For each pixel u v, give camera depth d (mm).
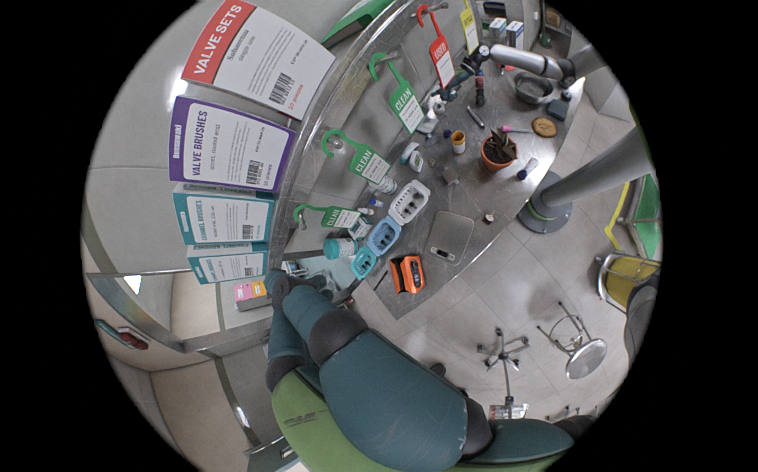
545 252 639
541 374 442
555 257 579
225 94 121
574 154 380
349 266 2024
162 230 150
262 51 64
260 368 965
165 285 852
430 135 425
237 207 193
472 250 400
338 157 420
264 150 165
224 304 1620
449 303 1148
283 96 126
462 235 408
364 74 111
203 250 181
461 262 423
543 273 641
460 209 422
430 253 482
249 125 125
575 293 422
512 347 717
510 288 814
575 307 399
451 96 307
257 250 277
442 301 1193
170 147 60
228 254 220
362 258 710
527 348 572
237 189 193
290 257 606
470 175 391
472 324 992
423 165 497
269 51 69
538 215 625
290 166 155
